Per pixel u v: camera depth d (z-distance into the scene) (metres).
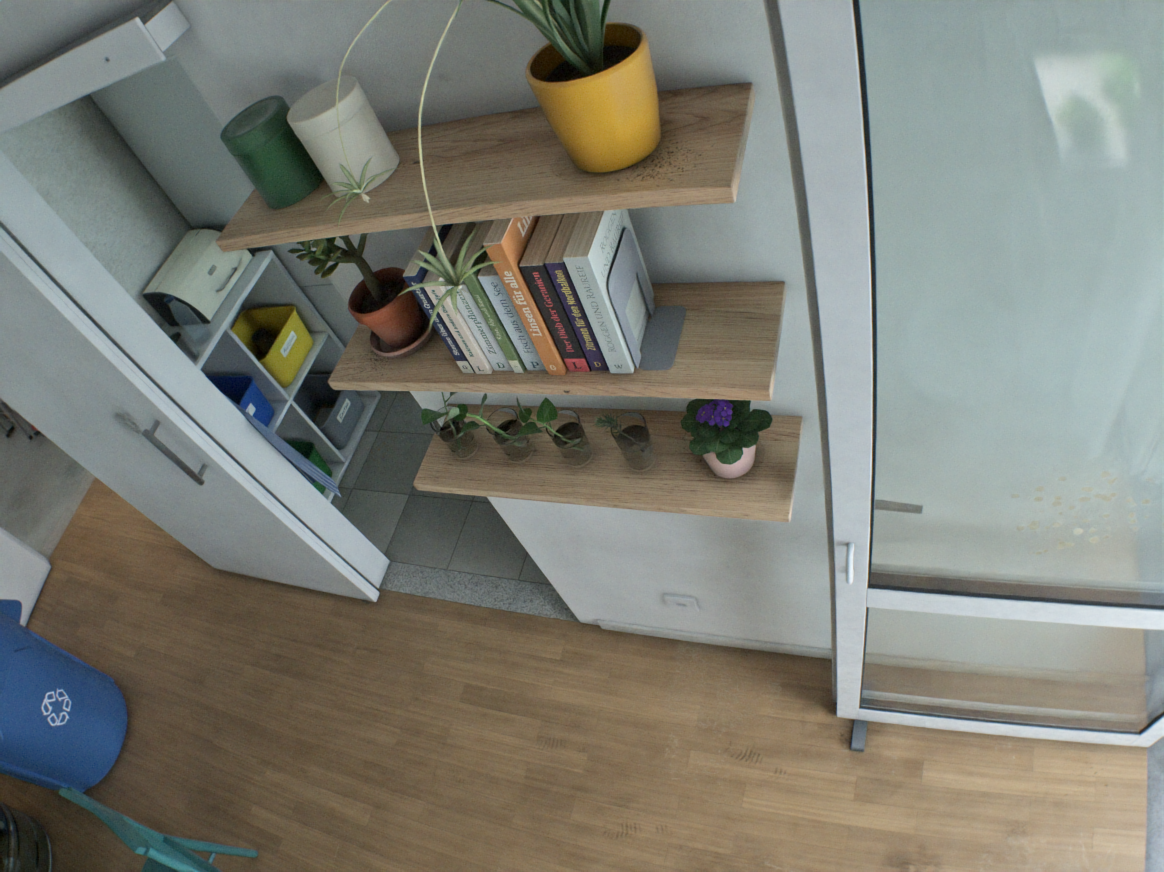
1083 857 1.626
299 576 2.883
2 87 1.019
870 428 0.978
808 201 0.716
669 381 1.022
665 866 2.001
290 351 3.012
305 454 3.274
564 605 2.602
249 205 1.046
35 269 1.565
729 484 1.272
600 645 2.473
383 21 0.876
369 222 0.905
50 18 0.971
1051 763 1.795
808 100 0.625
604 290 0.935
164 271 2.682
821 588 1.839
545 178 0.825
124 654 3.131
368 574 2.835
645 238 1.072
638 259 1.033
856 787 1.956
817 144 0.660
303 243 1.050
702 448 1.200
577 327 1.004
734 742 2.149
